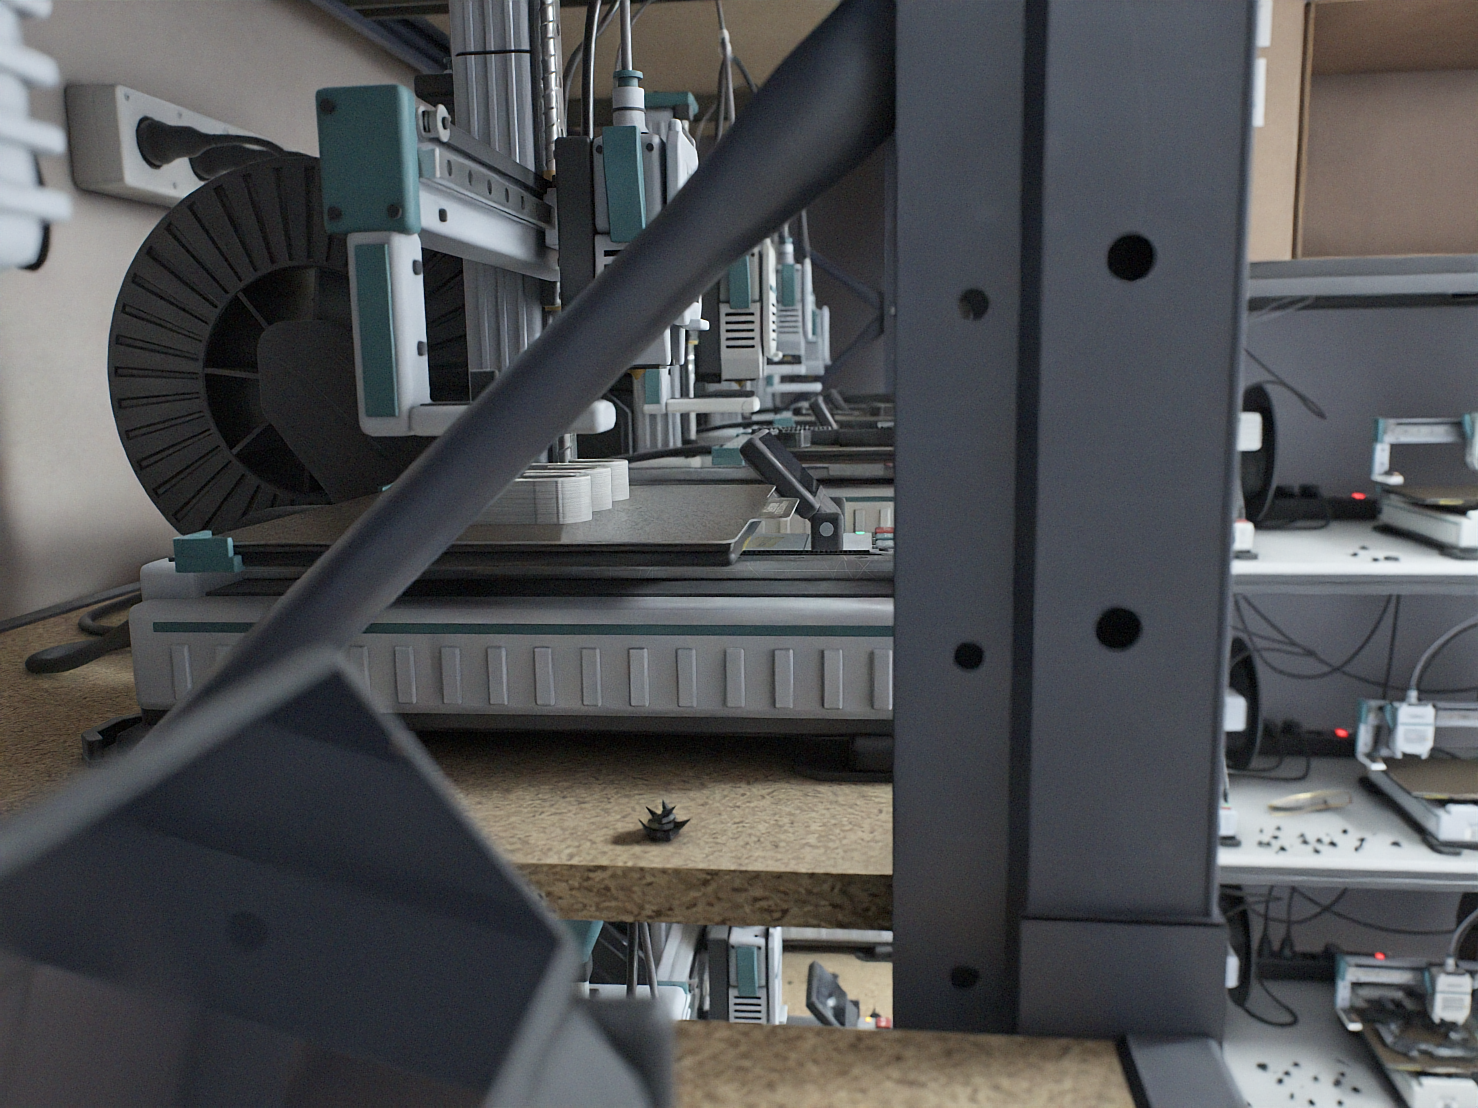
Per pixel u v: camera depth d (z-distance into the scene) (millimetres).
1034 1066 252
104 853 87
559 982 129
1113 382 244
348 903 107
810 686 430
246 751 109
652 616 433
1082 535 249
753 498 507
